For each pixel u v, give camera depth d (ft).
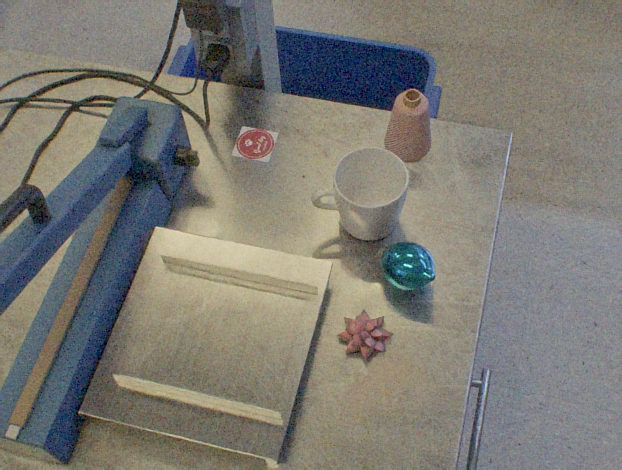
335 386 2.996
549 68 7.607
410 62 5.095
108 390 2.910
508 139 3.533
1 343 3.148
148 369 2.944
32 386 2.818
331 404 2.961
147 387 2.900
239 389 2.889
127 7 8.283
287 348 2.960
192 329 3.017
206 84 3.289
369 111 3.648
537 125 7.274
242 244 3.194
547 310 6.350
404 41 7.867
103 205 3.216
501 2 8.073
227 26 3.249
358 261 3.259
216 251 3.183
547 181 6.964
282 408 2.846
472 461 3.167
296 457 2.868
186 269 3.148
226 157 3.555
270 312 3.038
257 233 3.348
